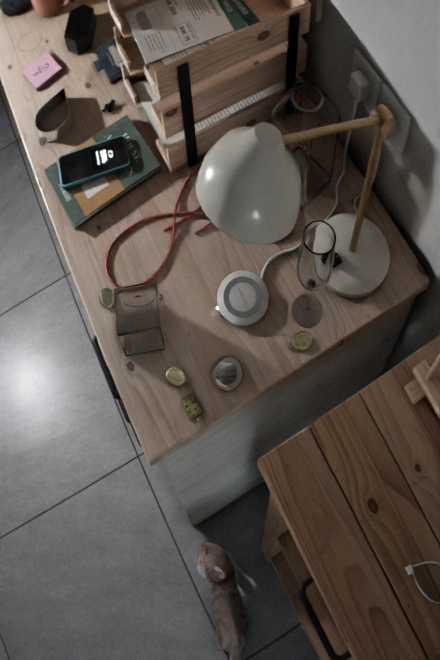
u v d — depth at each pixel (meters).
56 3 1.406
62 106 1.309
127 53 1.222
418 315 1.252
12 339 1.922
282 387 1.131
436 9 0.799
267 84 1.167
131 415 1.041
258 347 1.079
